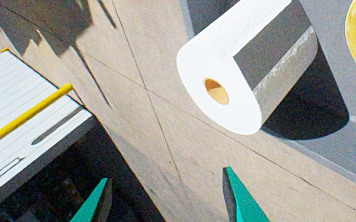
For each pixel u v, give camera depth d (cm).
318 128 40.4
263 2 37.1
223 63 31.0
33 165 420.7
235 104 33.2
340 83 39.4
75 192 713.0
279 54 33.5
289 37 34.9
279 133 40.4
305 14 37.3
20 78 550.0
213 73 32.9
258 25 34.2
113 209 598.9
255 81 30.8
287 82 34.3
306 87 43.4
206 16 42.2
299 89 44.5
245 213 13.7
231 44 31.9
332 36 36.7
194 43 32.7
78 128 450.6
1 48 655.4
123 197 618.5
